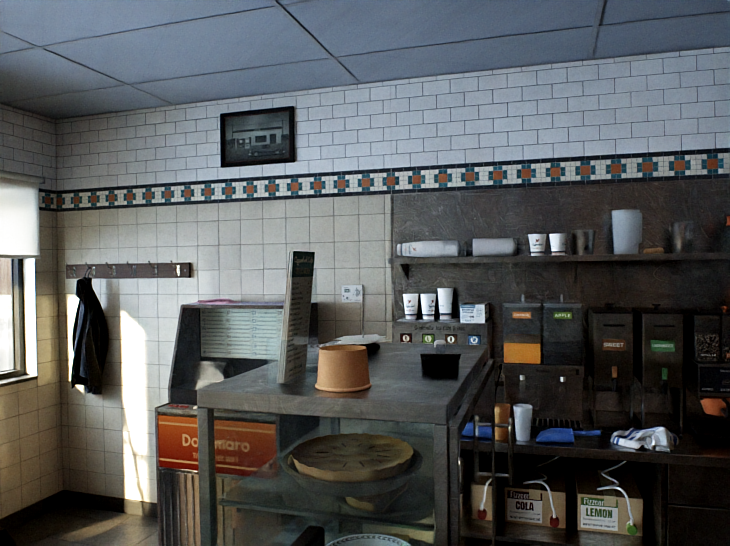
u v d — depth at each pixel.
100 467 3.976
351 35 2.673
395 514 1.171
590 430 2.624
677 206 2.898
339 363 0.895
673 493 2.280
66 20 2.443
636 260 2.959
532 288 3.114
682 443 2.402
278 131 3.533
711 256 2.624
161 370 3.815
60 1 2.266
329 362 0.900
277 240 3.553
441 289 3.103
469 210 3.207
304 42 2.748
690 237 2.684
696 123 2.866
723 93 2.828
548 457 3.052
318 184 3.468
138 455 3.882
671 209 2.907
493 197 3.168
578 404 2.698
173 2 2.305
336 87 3.426
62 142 4.034
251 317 3.445
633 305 2.966
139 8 2.350
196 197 3.717
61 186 4.041
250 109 3.596
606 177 2.995
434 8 2.400
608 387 3.007
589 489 2.610
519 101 3.121
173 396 3.264
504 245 2.926
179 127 3.748
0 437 3.601
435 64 3.076
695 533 2.257
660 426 2.662
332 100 3.435
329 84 3.394
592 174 3.016
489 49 2.866
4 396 3.635
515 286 3.140
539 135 3.091
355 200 3.401
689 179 2.880
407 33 2.659
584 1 2.341
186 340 3.423
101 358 3.933
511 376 2.787
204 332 3.541
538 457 3.067
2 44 2.683
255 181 3.592
